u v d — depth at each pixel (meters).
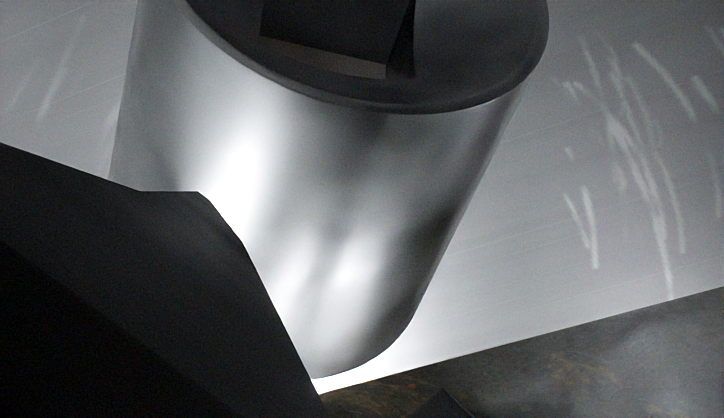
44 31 0.171
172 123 0.129
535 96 0.177
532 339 1.680
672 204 0.193
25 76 0.178
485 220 0.197
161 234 0.058
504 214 0.196
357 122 0.119
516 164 0.187
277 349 0.053
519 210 0.195
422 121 0.121
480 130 0.128
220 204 0.132
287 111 0.119
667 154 0.185
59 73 0.177
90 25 0.170
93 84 0.178
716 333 1.654
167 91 0.128
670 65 0.172
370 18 0.150
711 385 1.745
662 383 1.746
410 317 0.161
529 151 0.185
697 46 0.169
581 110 0.179
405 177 0.127
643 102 0.177
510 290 0.210
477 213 0.196
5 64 0.176
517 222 0.197
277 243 0.133
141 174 0.139
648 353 1.694
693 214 0.194
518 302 0.212
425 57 0.137
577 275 0.206
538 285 0.209
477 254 0.203
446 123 0.123
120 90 0.179
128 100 0.139
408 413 1.827
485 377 1.751
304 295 0.140
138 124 0.136
